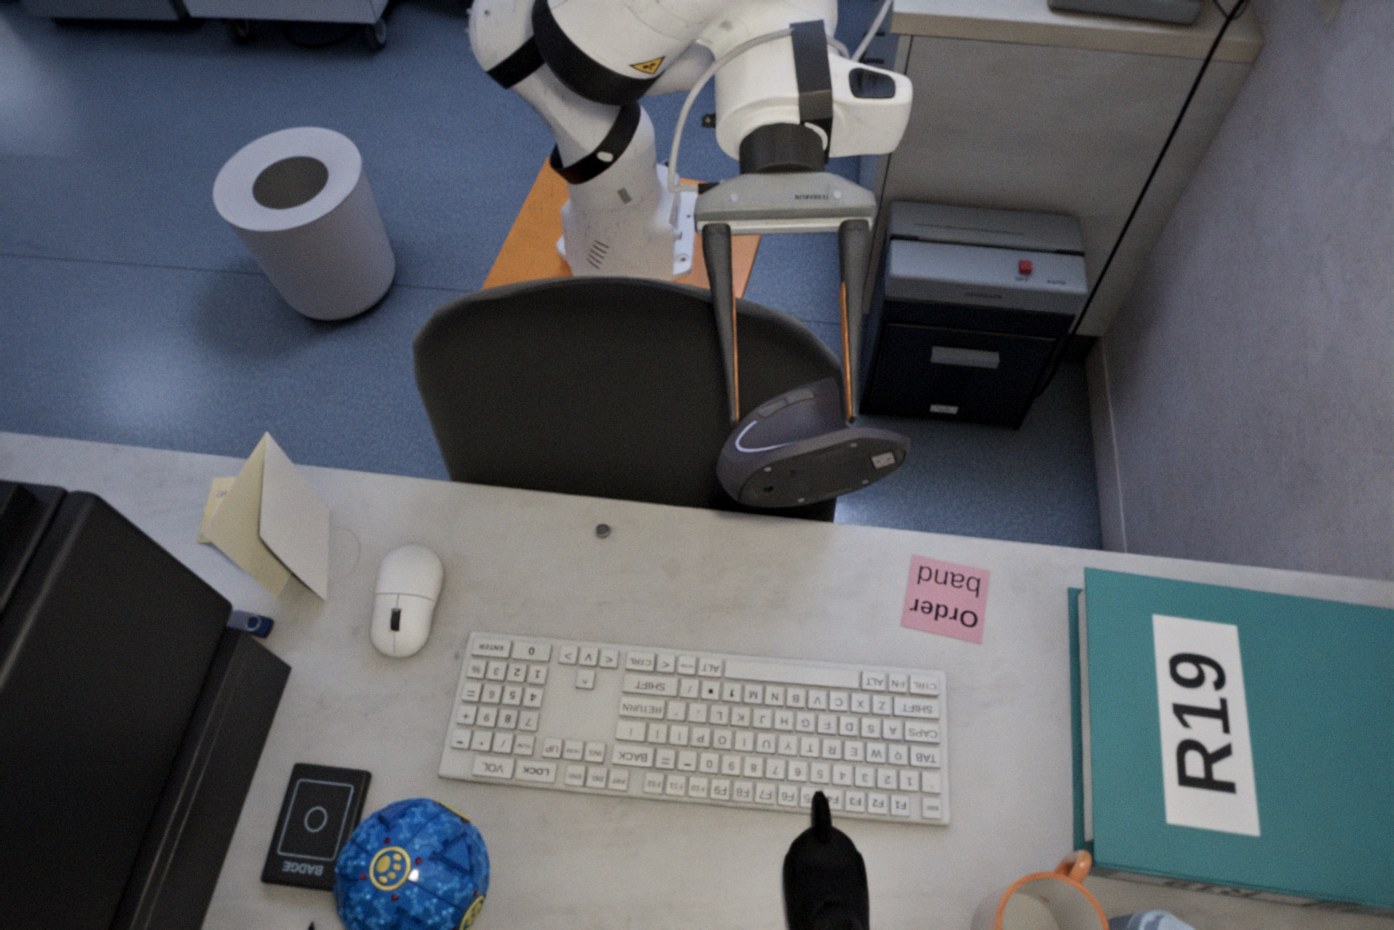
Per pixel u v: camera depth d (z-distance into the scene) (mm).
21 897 547
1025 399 1747
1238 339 1270
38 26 2648
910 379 1741
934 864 748
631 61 614
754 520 912
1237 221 1304
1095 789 727
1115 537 1658
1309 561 1041
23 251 2170
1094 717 757
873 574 880
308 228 1752
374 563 896
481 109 2388
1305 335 1097
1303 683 766
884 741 789
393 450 1857
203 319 2045
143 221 2210
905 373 1727
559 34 615
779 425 565
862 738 791
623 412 876
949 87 1398
